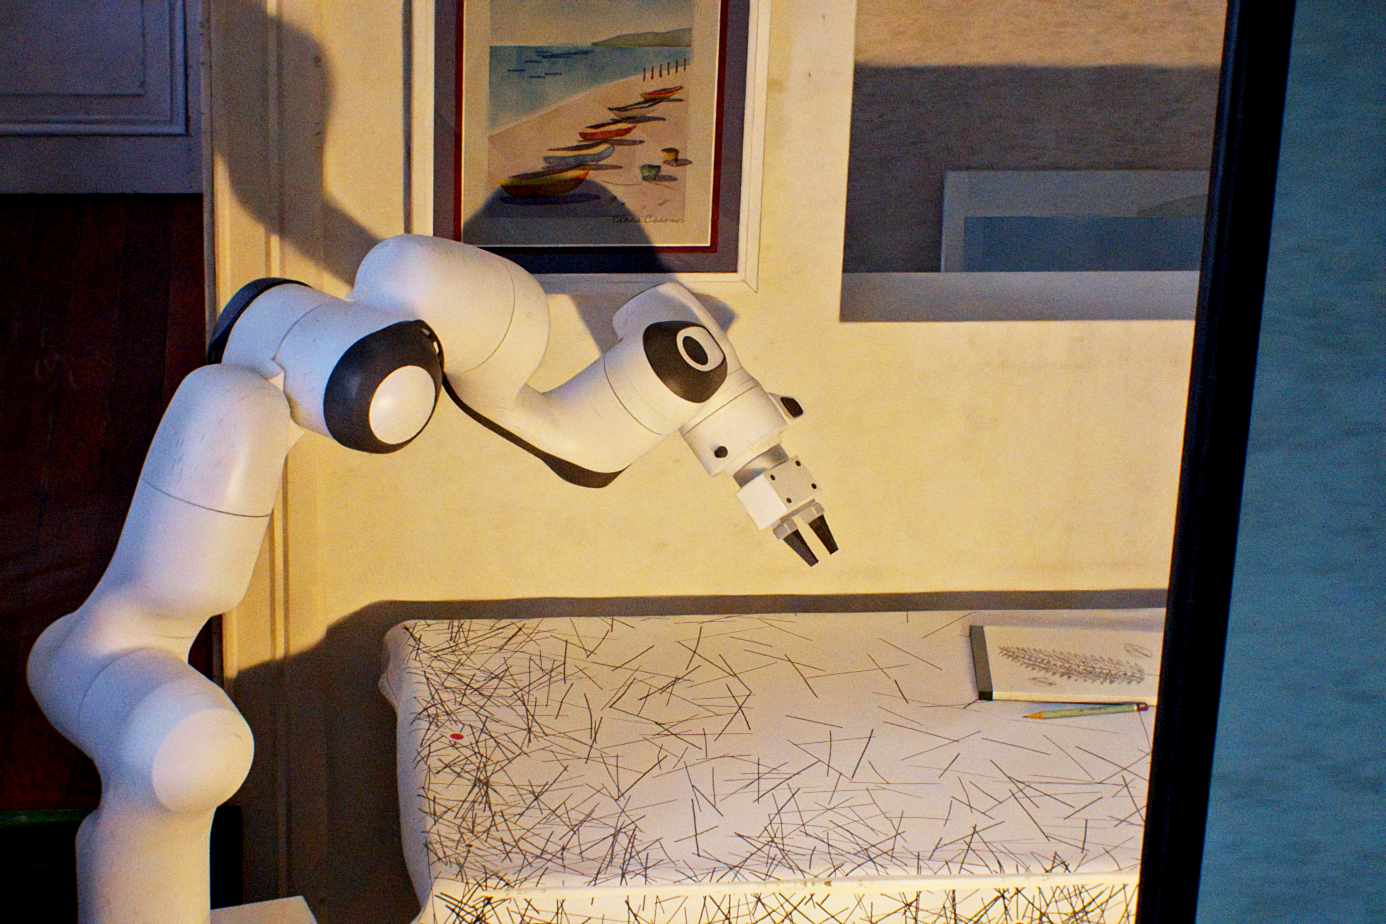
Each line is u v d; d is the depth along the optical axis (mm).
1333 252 1174
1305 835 1266
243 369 2801
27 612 4034
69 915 3630
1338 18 1140
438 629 3498
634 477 3564
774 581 3630
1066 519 3640
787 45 3396
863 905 3075
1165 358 3579
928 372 3554
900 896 3078
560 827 3138
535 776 3225
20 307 4942
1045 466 3613
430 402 2817
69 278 5058
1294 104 1151
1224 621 1232
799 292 3502
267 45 3311
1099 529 3649
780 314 3510
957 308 3572
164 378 4715
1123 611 3596
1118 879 3099
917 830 3157
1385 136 1159
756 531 3604
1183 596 1219
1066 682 3420
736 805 3188
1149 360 3577
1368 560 1223
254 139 3354
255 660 3579
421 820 3141
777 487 3190
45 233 5232
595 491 3565
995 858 3111
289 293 2865
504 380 2973
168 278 5073
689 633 3514
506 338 2924
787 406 3253
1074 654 3479
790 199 3461
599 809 3172
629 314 3192
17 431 4527
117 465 4437
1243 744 1247
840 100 3425
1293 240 1170
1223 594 1220
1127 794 3235
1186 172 4443
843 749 3296
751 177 3422
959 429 3584
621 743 3291
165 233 5252
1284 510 1211
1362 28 1143
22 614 4029
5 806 3608
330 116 3372
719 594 3629
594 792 3201
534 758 3257
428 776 3210
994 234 4433
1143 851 1270
